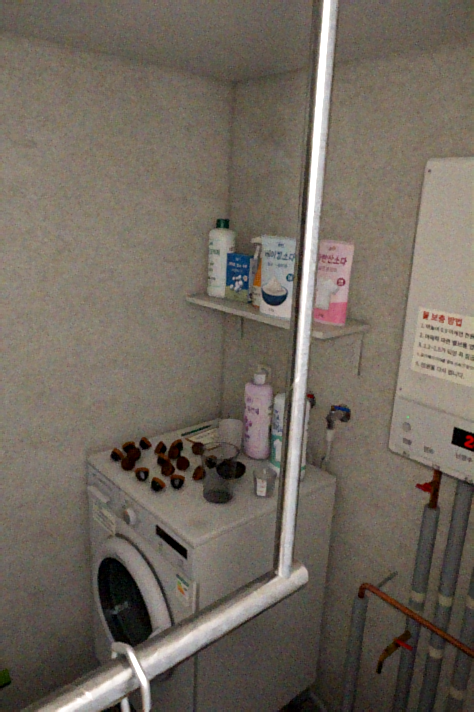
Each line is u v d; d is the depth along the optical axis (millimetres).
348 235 1664
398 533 1697
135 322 1902
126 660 175
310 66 168
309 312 188
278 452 1720
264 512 1566
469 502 1429
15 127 1499
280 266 1628
